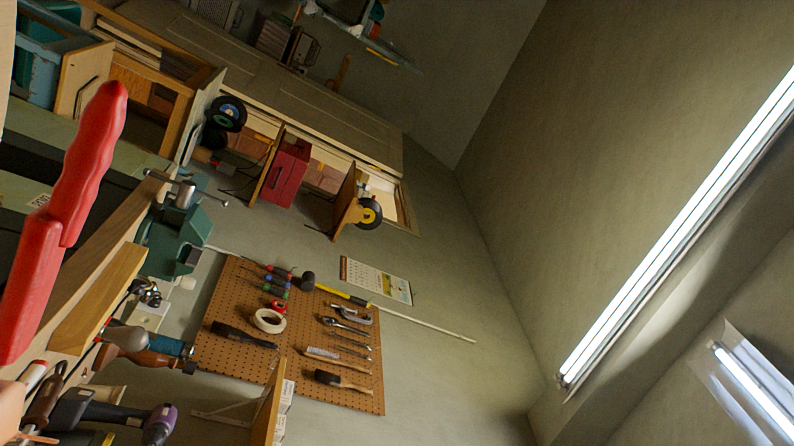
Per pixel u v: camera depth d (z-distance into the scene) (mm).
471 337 2937
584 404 2290
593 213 3191
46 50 1915
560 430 2346
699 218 2036
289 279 2311
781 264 2012
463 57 5599
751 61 2524
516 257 3836
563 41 4472
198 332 1851
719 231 1980
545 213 3698
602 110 3530
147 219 1227
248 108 3944
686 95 2842
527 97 4717
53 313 865
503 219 4256
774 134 1884
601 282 2889
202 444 1543
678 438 2126
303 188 3287
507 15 5335
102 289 1001
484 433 2296
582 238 3196
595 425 2376
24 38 1897
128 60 2356
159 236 1257
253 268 2324
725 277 2088
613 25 3817
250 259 2312
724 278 2089
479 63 5525
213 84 2679
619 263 2816
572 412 2320
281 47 5088
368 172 4363
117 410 1289
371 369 2193
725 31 2759
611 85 3545
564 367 2352
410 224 3795
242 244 2469
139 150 2044
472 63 5560
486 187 4807
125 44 3625
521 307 3524
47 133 1832
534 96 4591
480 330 3066
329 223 3130
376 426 1976
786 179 1910
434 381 2405
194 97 2469
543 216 3707
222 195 2730
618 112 3354
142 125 2875
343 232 3134
